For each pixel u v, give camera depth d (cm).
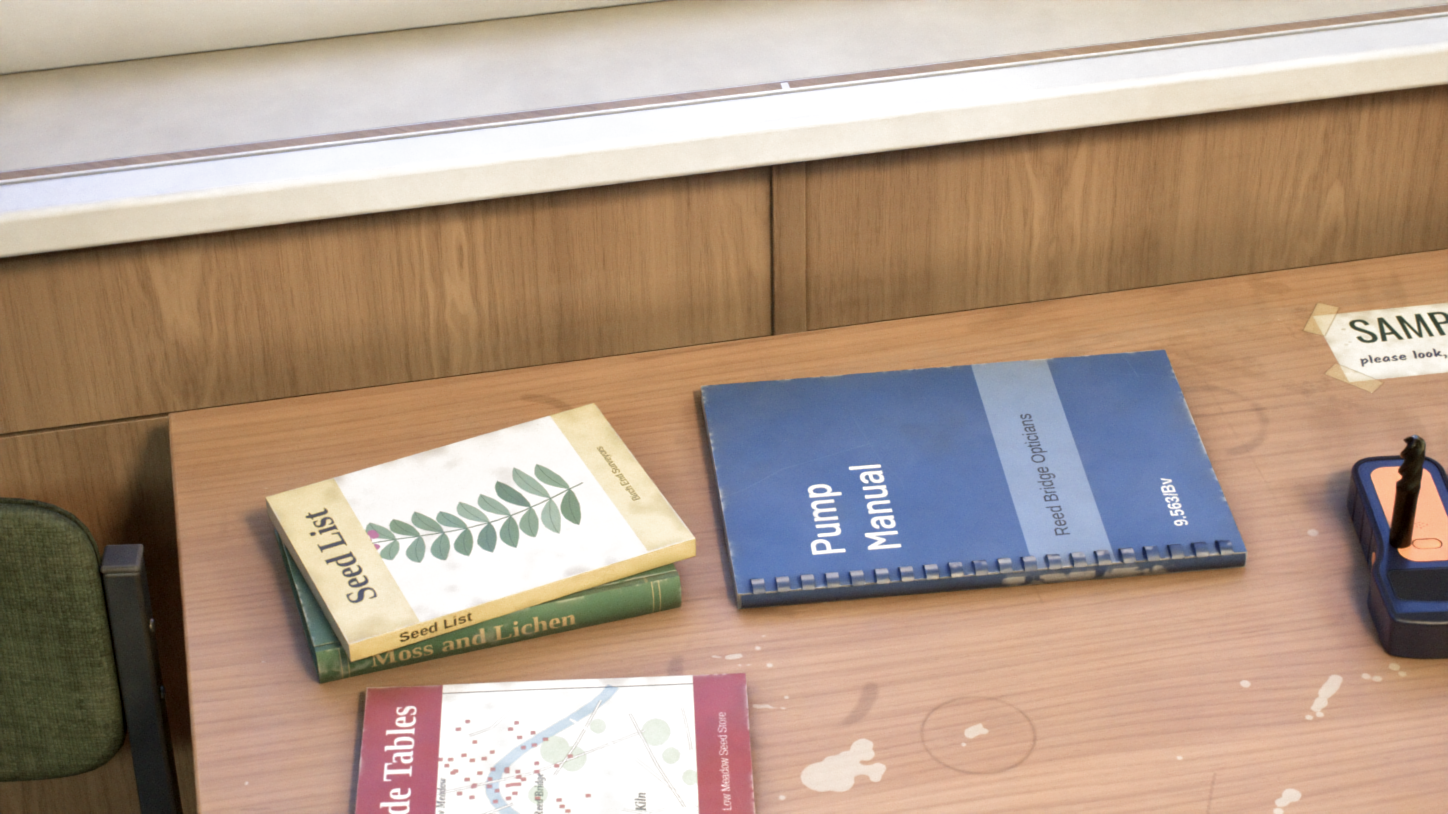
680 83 182.4
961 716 158.7
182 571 170.4
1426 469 171.1
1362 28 186.1
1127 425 177.8
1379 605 162.5
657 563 165.6
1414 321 188.1
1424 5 188.4
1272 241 196.0
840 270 190.6
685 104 180.7
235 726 159.4
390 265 183.7
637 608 165.3
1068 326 188.6
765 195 186.0
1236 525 169.7
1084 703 159.3
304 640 165.1
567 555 164.8
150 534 192.5
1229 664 161.6
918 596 167.0
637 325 190.1
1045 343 187.1
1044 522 170.3
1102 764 155.4
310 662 163.5
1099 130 188.0
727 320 191.3
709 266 188.5
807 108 179.6
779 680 161.4
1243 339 187.0
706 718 157.6
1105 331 188.0
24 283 179.4
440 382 185.1
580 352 190.5
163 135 178.7
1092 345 186.8
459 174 175.9
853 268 190.7
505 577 163.3
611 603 164.6
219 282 182.1
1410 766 154.7
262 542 172.4
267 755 157.4
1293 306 189.9
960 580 166.3
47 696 171.9
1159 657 162.2
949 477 174.0
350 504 169.1
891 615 165.7
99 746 173.6
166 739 174.3
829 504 172.2
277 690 161.7
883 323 189.3
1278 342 186.6
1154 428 177.5
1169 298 190.9
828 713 159.1
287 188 174.3
